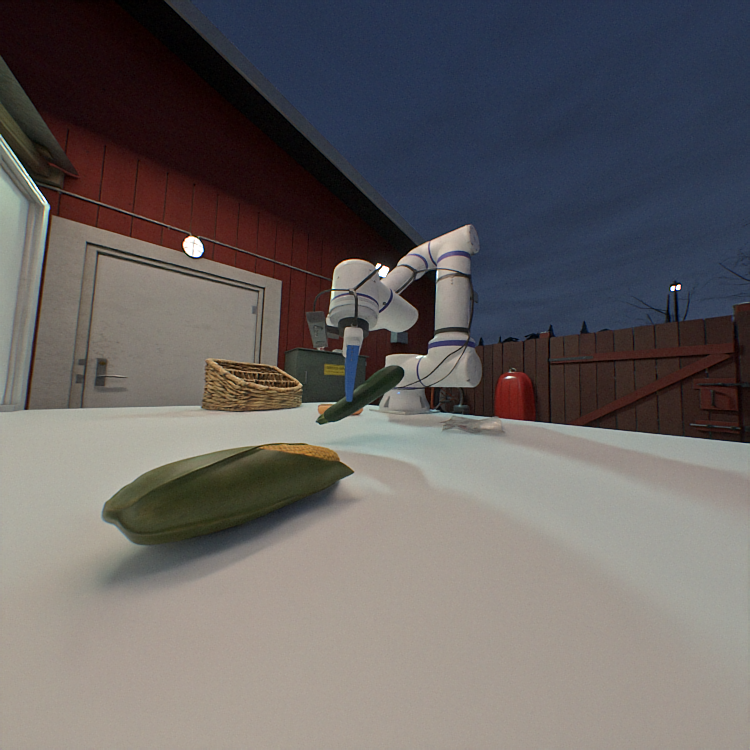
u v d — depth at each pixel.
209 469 0.138
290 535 0.144
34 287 0.777
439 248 0.864
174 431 0.462
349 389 0.392
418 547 0.135
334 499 0.192
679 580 0.115
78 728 0.062
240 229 1.929
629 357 2.076
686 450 0.382
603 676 0.075
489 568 0.120
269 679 0.073
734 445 0.427
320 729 0.062
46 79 1.344
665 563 0.126
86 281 1.414
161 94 1.650
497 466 0.283
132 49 1.566
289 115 1.856
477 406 3.140
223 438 0.408
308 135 1.950
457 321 0.801
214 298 1.828
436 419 0.725
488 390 3.041
